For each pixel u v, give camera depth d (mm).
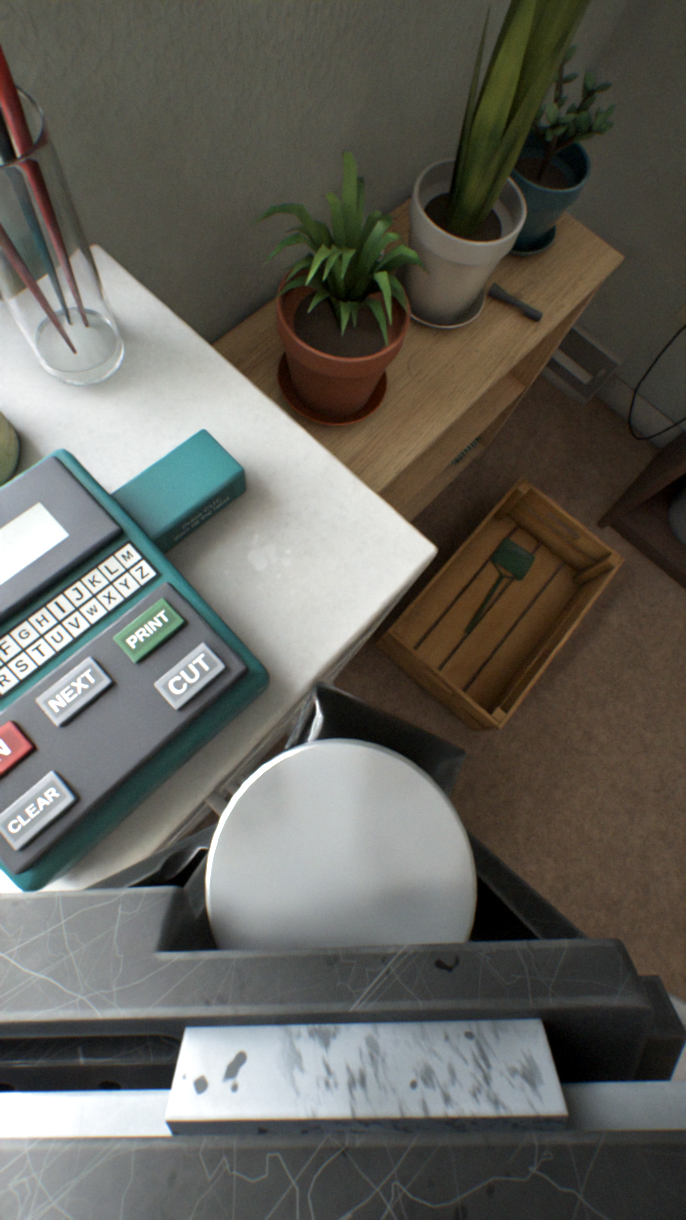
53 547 285
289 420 397
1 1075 67
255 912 77
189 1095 55
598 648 1306
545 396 1498
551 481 1423
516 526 1374
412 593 1291
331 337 608
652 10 927
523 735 1225
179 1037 62
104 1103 60
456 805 1166
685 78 957
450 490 1381
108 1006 61
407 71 653
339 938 76
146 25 407
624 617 1337
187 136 496
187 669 283
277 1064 57
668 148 1040
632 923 1140
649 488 1205
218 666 285
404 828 79
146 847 309
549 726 1238
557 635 1177
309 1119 53
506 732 1223
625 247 1212
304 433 396
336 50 554
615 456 1468
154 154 485
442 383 739
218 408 393
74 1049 66
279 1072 56
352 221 528
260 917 77
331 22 526
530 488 1228
